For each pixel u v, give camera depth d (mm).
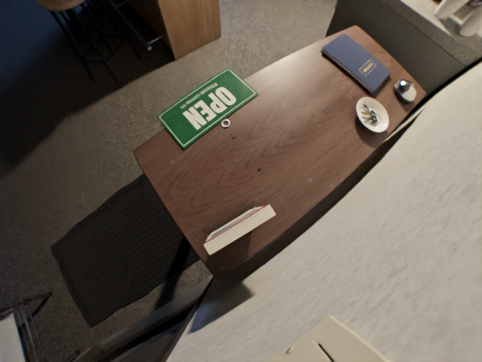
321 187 525
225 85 599
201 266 1217
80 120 1482
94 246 1228
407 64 738
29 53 1737
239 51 1636
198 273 1205
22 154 1411
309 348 97
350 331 95
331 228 370
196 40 1560
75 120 1483
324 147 553
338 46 637
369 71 611
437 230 116
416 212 163
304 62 630
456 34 561
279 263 412
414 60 699
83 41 1746
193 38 1524
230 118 574
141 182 1342
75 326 1076
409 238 140
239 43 1662
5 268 1165
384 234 185
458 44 558
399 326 79
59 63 1675
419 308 80
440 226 117
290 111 581
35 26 1855
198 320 373
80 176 1360
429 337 67
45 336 1054
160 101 1509
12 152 1417
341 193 637
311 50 646
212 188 524
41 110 1525
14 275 1153
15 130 1476
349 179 777
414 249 122
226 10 1798
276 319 188
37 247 1211
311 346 97
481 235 87
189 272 1206
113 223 1272
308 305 174
